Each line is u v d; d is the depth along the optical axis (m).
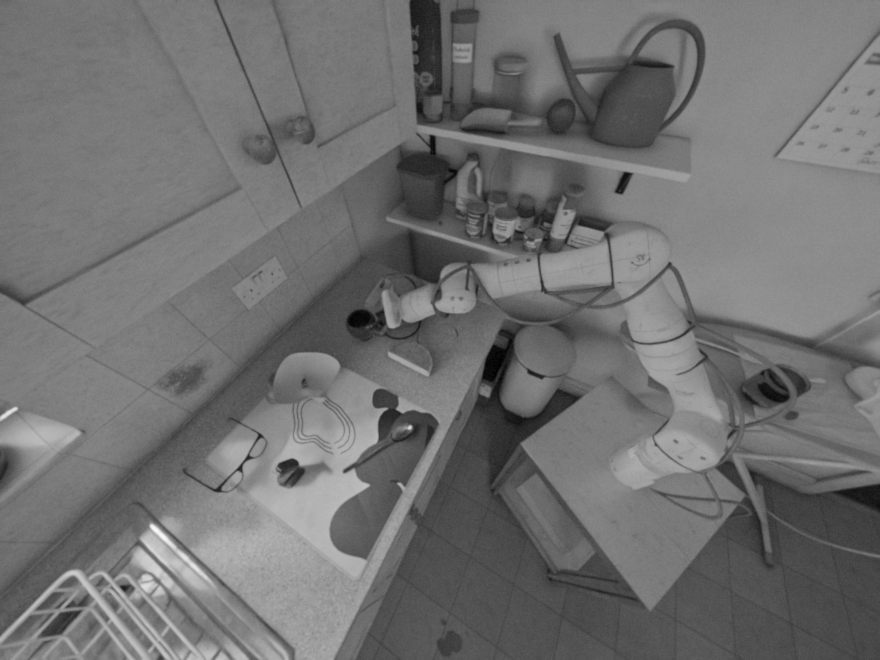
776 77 0.623
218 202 0.369
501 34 0.782
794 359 0.887
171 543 0.598
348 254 1.091
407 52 0.568
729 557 1.274
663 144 0.729
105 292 0.305
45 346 0.281
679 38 0.647
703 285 0.986
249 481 0.669
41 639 0.478
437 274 1.587
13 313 0.257
